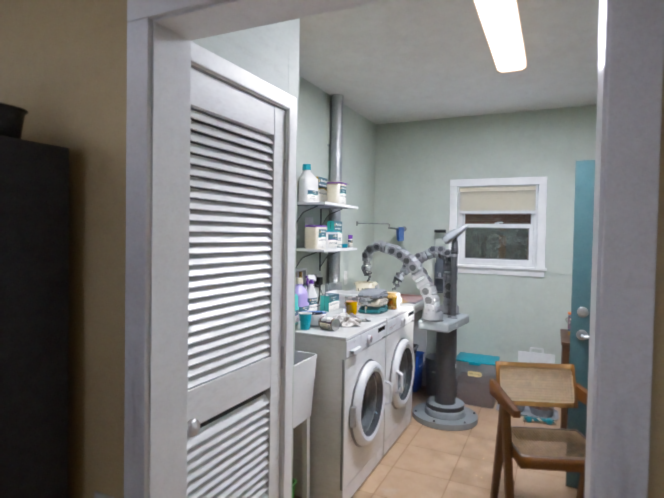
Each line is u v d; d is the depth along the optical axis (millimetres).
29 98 1336
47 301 1149
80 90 1244
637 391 707
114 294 1202
